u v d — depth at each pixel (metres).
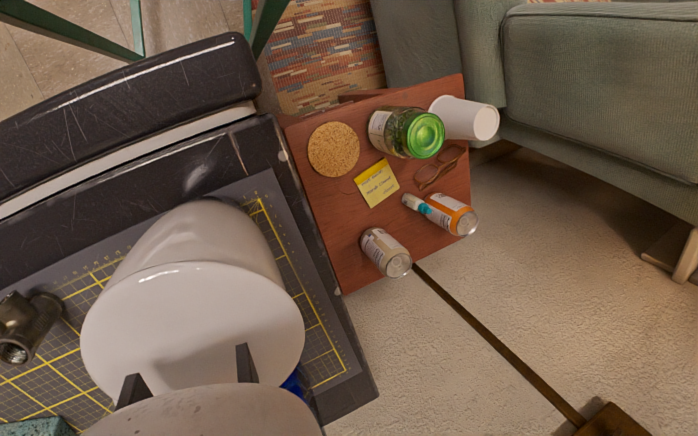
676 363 0.353
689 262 0.427
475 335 0.515
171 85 0.181
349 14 0.915
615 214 0.680
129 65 0.170
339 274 0.624
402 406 0.441
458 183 0.644
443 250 0.752
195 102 0.191
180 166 0.201
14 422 0.217
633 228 0.619
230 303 0.101
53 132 0.163
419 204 0.551
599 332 0.443
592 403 0.358
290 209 0.247
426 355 0.508
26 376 0.209
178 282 0.092
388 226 0.620
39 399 0.222
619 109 0.352
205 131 0.222
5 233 0.169
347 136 0.499
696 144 0.284
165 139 0.203
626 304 0.467
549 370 0.420
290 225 0.249
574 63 0.375
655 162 0.344
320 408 0.381
